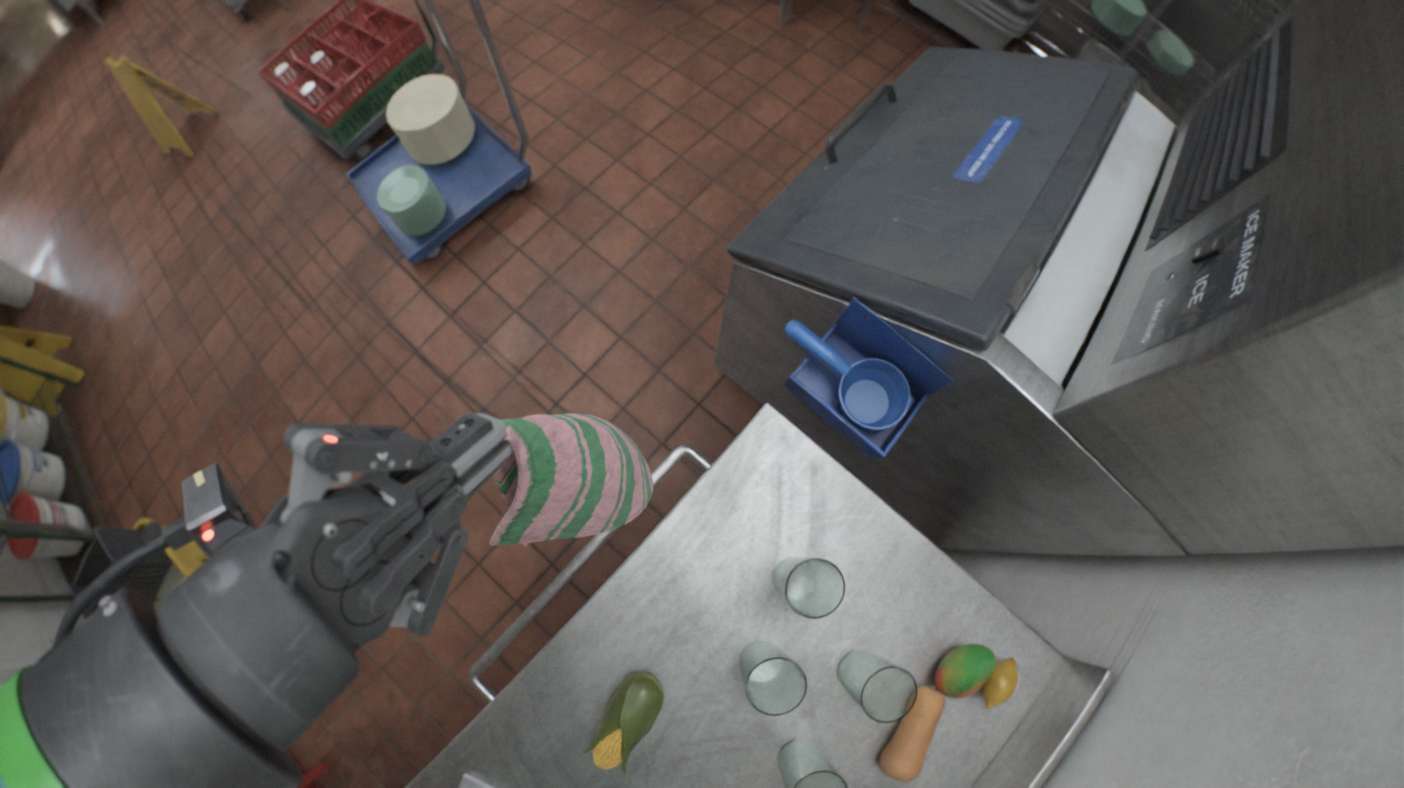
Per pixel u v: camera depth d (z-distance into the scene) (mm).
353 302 1740
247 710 132
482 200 1663
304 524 172
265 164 1922
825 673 650
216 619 138
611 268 1765
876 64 2028
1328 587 331
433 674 1422
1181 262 487
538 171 1871
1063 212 656
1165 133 734
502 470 357
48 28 2534
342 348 1695
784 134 1915
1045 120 768
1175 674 463
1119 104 722
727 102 1956
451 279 1759
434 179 1713
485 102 1968
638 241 1791
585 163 1878
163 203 1894
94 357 1691
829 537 698
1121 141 722
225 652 134
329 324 1719
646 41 2051
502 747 620
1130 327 527
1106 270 654
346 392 1653
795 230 864
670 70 2003
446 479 233
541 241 1793
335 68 1605
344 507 189
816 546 695
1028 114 795
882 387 822
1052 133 744
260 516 1537
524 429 294
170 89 1736
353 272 1771
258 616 147
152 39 2274
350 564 185
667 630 667
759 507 710
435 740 1365
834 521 704
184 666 127
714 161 1879
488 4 2142
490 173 1715
